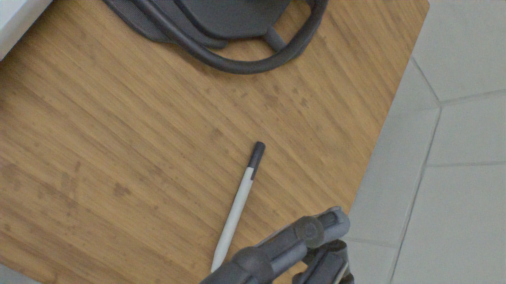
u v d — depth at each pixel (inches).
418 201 26.97
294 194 14.55
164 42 11.27
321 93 16.28
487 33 24.79
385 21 20.64
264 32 13.20
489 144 26.07
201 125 12.04
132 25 10.49
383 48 20.21
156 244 10.64
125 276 9.98
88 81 9.84
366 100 18.59
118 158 10.17
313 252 7.32
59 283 8.94
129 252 10.12
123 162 10.25
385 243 26.47
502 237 21.15
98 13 10.19
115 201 10.00
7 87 8.63
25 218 8.62
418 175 28.66
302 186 14.90
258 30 12.98
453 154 27.69
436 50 27.80
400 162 31.01
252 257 4.92
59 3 9.56
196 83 12.07
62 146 9.28
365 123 18.33
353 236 29.03
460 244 22.58
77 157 9.48
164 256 10.77
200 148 11.93
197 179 11.74
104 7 10.32
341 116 17.08
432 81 30.39
